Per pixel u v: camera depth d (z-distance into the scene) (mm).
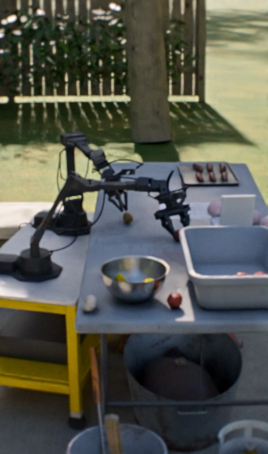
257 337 3758
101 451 2458
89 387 3339
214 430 2868
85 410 3165
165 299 2469
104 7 9306
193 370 3068
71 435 2992
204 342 3337
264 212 3269
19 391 3302
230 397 2858
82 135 3394
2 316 3993
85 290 2537
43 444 2932
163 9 9300
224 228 2722
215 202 3063
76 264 3164
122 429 2444
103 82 9630
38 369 3060
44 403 3214
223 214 2831
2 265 3062
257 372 3440
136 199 3443
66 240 3422
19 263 3057
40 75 9611
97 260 2779
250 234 2727
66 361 3084
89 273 2669
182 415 2768
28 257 3020
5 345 3129
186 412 2758
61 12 9330
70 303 2828
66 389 2964
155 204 3376
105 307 2416
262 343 3699
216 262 2736
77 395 2959
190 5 9272
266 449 2301
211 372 3314
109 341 3740
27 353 3116
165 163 4011
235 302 2365
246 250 2737
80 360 2944
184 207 2997
